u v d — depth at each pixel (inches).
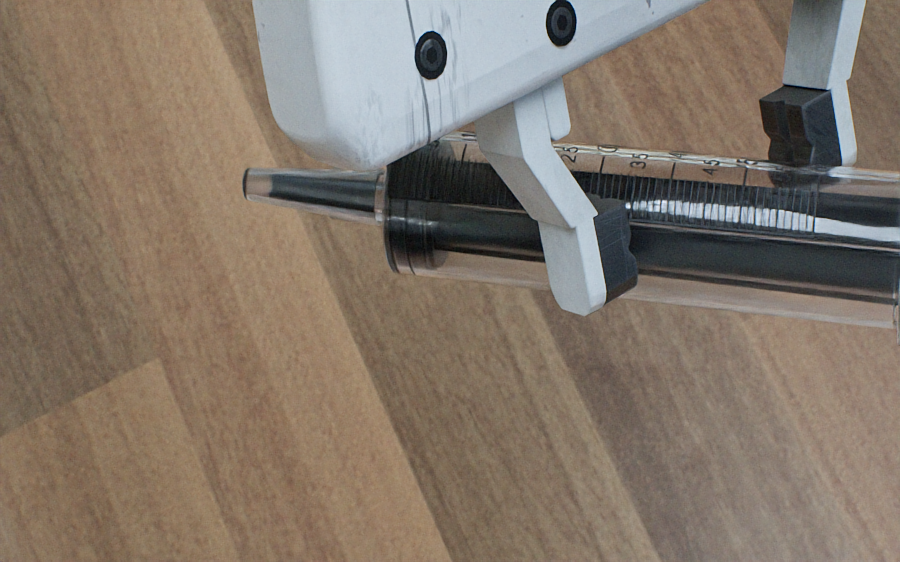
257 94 33.35
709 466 31.31
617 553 30.64
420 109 20.56
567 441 31.30
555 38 21.15
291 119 20.90
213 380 31.27
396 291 32.11
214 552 30.18
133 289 31.79
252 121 33.14
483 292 32.21
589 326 32.11
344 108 20.22
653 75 34.06
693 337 32.17
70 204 32.30
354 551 30.34
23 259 31.86
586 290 22.03
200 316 31.69
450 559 30.40
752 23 34.61
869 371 32.16
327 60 20.13
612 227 22.08
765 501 31.15
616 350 31.98
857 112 34.05
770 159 23.72
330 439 31.03
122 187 32.49
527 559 30.49
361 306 31.96
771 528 30.98
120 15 33.76
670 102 33.87
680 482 31.17
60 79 33.19
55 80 33.17
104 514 30.29
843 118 23.28
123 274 31.88
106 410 30.95
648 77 34.03
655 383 31.80
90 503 30.34
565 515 30.82
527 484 30.97
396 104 20.43
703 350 32.09
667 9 21.76
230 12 33.94
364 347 31.68
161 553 30.11
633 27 21.60
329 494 30.67
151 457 30.70
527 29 21.01
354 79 20.22
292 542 30.33
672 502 31.03
